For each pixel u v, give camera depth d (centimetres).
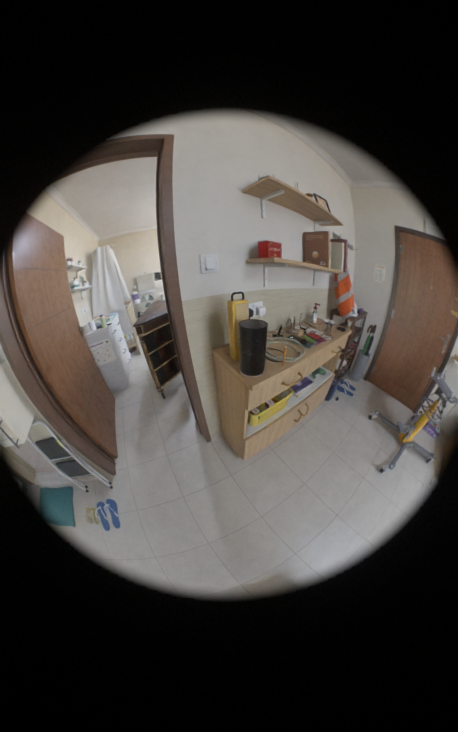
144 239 275.2
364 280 127.8
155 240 290.3
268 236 67.0
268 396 67.8
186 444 117.6
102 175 45.7
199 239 53.3
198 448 114.5
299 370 73.5
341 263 76.0
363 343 156.1
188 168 32.0
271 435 97.6
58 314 68.8
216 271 63.1
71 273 115.6
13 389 22.1
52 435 44.8
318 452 98.8
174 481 87.4
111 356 156.1
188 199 41.5
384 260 92.8
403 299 89.4
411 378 96.3
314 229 78.0
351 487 62.9
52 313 60.2
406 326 94.7
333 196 70.5
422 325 74.1
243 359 56.7
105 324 140.9
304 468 89.7
